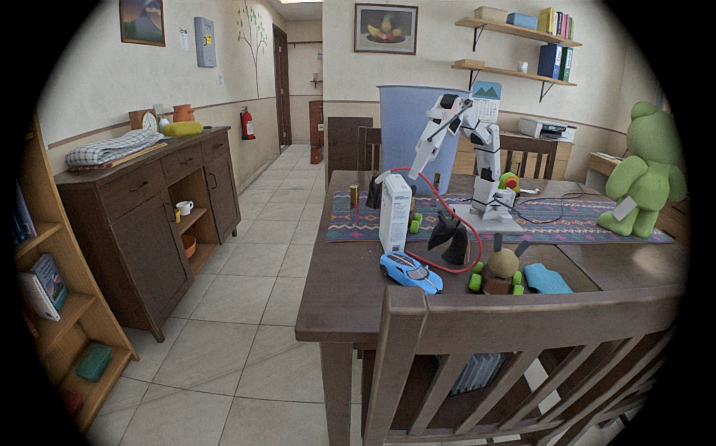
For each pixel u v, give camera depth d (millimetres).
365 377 636
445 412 551
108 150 898
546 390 316
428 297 220
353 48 2092
